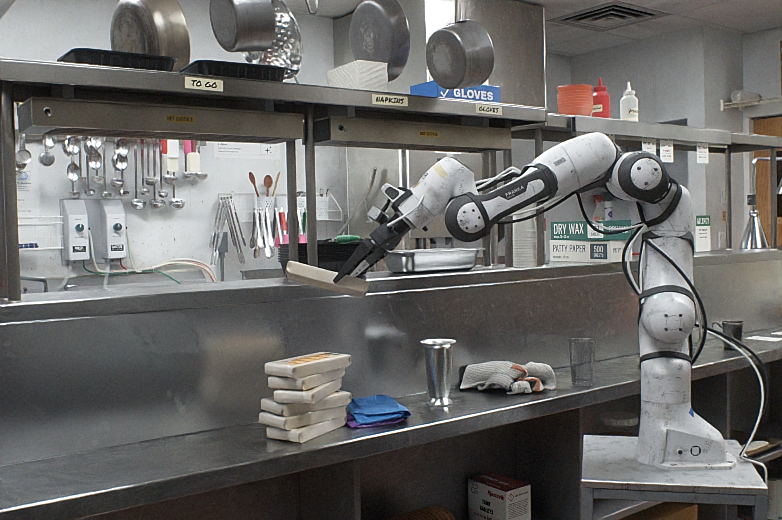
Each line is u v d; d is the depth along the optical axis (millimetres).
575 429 2243
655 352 1794
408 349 2198
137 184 4409
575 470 2248
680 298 1698
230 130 1857
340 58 5068
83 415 1688
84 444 1690
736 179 5750
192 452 1673
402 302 2182
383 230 1758
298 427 1753
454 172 1756
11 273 1610
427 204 1763
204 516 1847
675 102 5681
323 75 5097
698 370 2519
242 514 1904
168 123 1769
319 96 1887
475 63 1955
